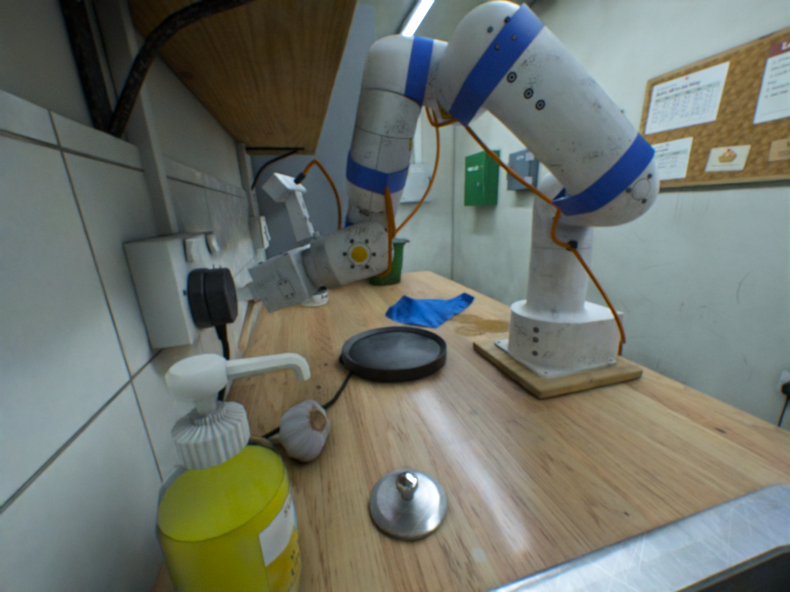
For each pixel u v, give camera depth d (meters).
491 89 0.297
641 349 1.790
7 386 0.136
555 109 0.294
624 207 0.329
